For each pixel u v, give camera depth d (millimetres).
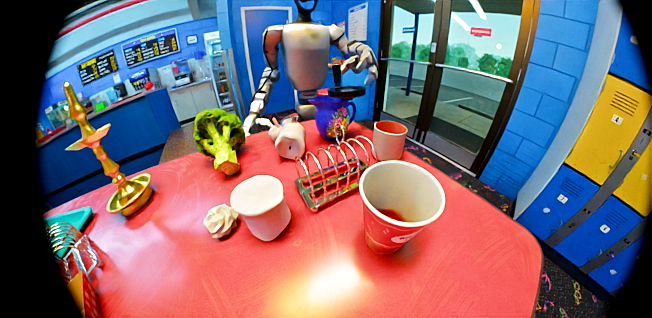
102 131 103
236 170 306
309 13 496
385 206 216
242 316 101
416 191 182
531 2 455
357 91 340
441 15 1118
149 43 1630
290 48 507
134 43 1373
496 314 87
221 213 185
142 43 1512
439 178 312
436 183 152
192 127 1318
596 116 241
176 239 156
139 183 195
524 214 676
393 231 127
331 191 283
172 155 842
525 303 82
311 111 694
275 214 180
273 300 125
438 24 1185
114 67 1237
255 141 441
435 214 126
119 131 763
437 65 1334
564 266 378
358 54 456
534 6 443
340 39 594
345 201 263
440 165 1540
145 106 910
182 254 140
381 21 1697
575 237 344
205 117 273
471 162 1385
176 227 173
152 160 1139
